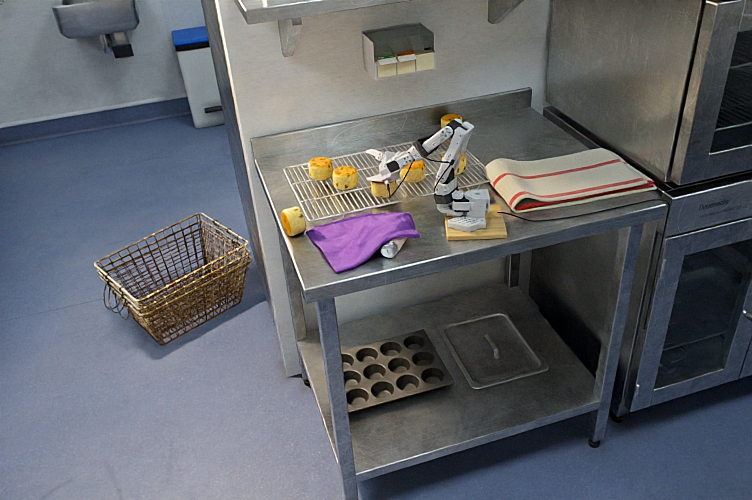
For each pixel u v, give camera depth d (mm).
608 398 2026
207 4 2200
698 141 1576
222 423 2334
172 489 2120
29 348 2729
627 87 1733
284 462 2179
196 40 4174
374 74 1878
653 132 1674
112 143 4371
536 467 2103
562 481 2055
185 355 2635
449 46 2014
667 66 1574
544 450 2154
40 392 2516
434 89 2072
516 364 2171
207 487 2118
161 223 3487
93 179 3957
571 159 1813
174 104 4650
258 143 1965
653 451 2125
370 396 2053
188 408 2402
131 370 2584
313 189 1811
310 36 1874
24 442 2319
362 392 2086
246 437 2275
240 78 1876
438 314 2403
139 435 2312
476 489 2051
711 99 1523
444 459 2150
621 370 2060
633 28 1661
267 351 2624
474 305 2432
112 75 4434
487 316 2369
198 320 2810
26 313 2924
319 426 2295
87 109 4497
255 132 1971
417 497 2040
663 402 2287
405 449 1919
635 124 1735
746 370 2145
